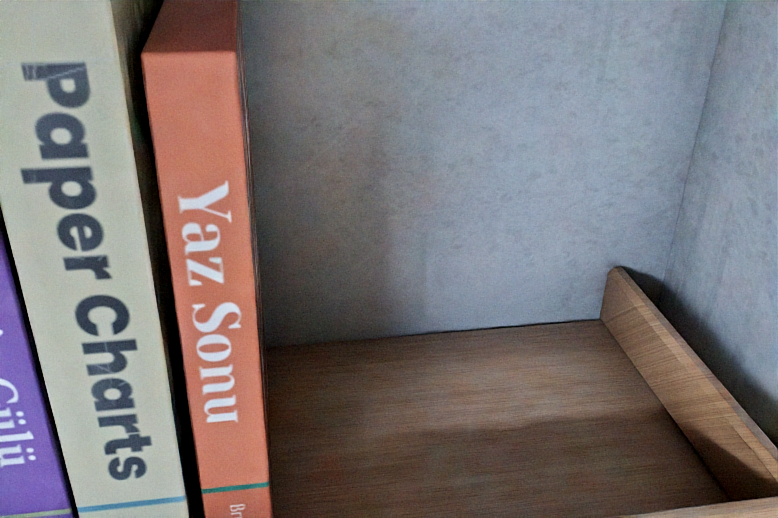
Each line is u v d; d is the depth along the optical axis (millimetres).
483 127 420
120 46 204
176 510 280
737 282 414
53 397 247
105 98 204
